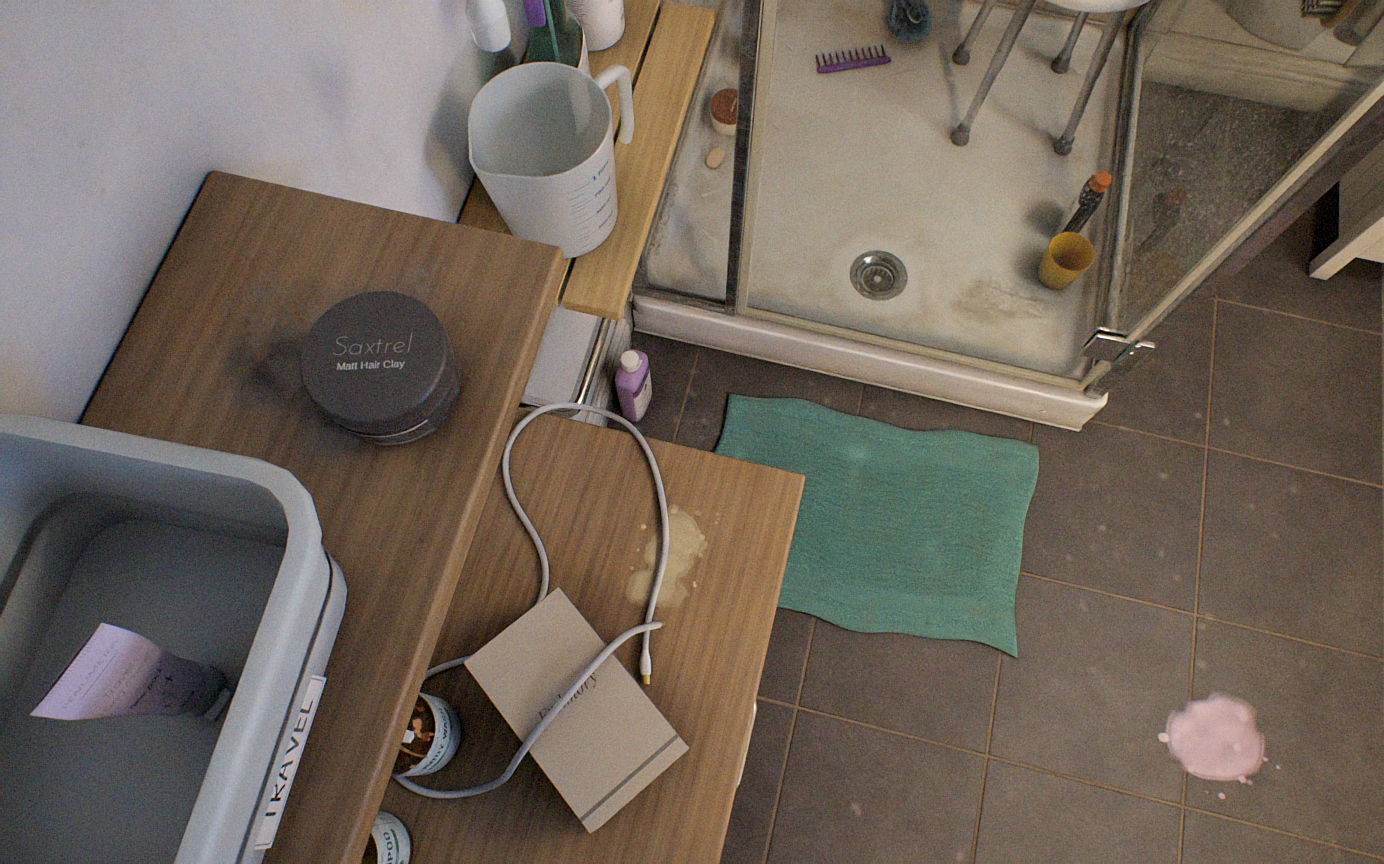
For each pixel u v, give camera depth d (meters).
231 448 0.456
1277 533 1.737
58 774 0.400
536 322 0.483
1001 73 1.995
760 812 1.564
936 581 1.694
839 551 1.712
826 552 1.711
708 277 1.818
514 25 0.905
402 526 0.443
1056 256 1.822
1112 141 1.896
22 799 0.397
